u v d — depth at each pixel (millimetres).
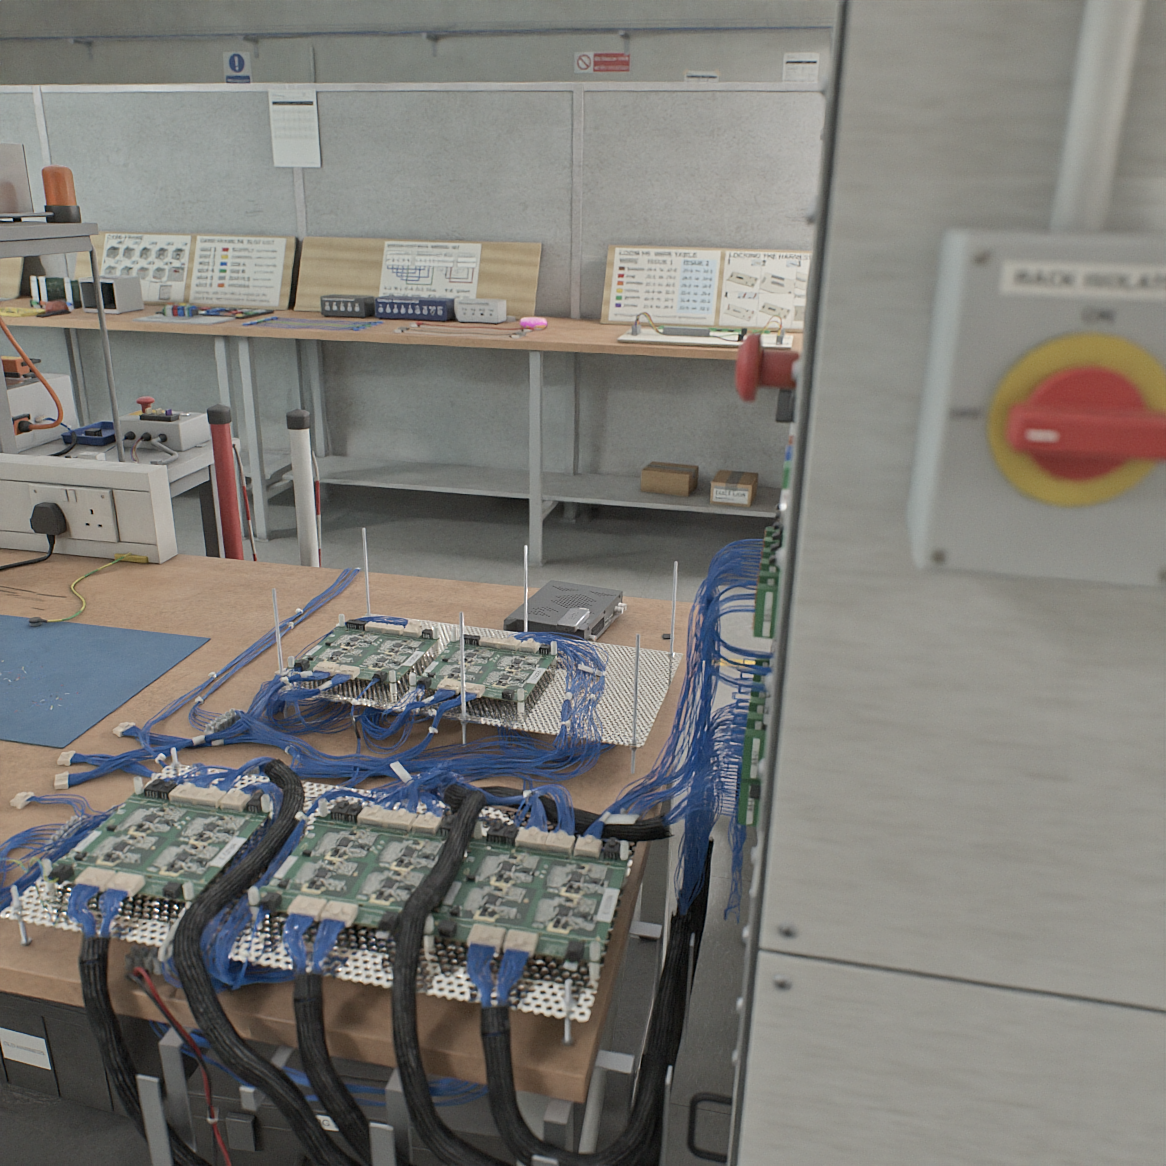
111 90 4397
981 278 373
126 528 1650
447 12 6556
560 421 4487
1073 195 402
